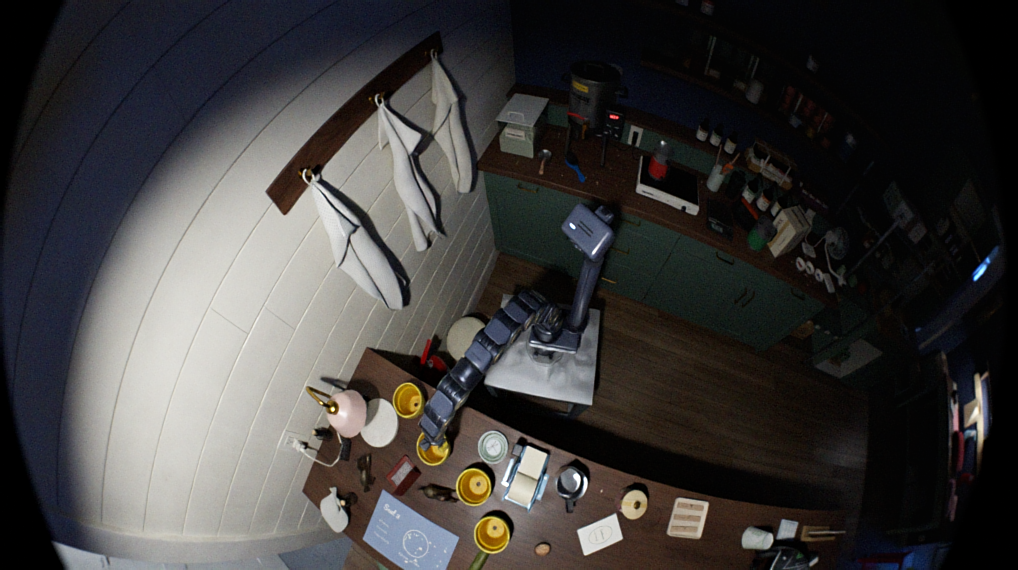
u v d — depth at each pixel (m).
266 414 0.625
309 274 0.715
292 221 0.615
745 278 1.257
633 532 0.673
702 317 1.700
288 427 0.716
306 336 0.749
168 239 0.301
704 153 1.270
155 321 0.288
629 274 1.733
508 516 0.747
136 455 0.200
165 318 0.313
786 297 1.152
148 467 0.227
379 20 0.622
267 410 0.628
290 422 0.723
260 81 0.399
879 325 0.755
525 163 1.466
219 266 0.438
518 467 0.802
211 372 0.441
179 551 0.234
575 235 0.575
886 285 0.838
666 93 1.263
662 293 1.727
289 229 0.613
